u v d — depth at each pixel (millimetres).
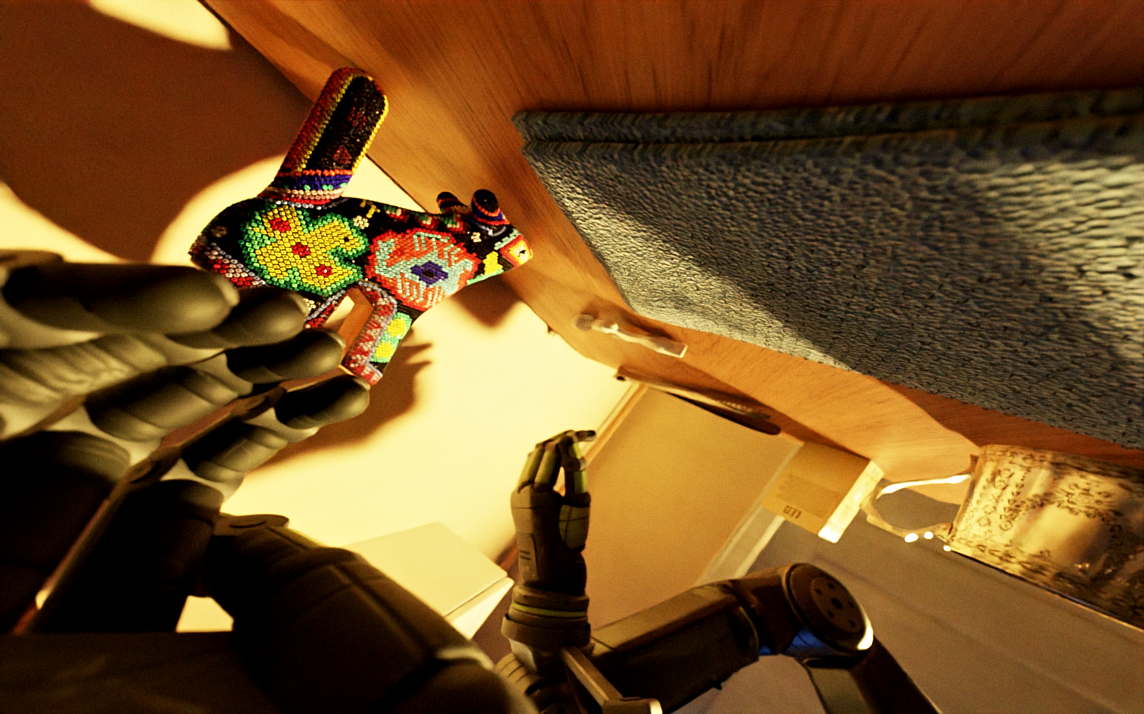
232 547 77
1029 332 97
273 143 183
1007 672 748
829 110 73
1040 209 65
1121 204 59
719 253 127
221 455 80
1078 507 158
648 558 957
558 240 199
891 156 68
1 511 51
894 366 146
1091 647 721
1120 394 103
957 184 68
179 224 174
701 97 84
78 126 139
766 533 882
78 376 57
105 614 54
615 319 299
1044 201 64
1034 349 102
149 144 154
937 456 258
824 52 66
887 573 855
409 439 405
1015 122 59
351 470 362
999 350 109
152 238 170
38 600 219
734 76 76
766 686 861
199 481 79
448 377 395
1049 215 66
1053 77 56
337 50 128
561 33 85
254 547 75
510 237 199
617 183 113
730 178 91
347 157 135
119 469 67
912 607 828
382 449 380
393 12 101
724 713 871
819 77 70
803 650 334
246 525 85
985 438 192
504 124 125
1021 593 776
